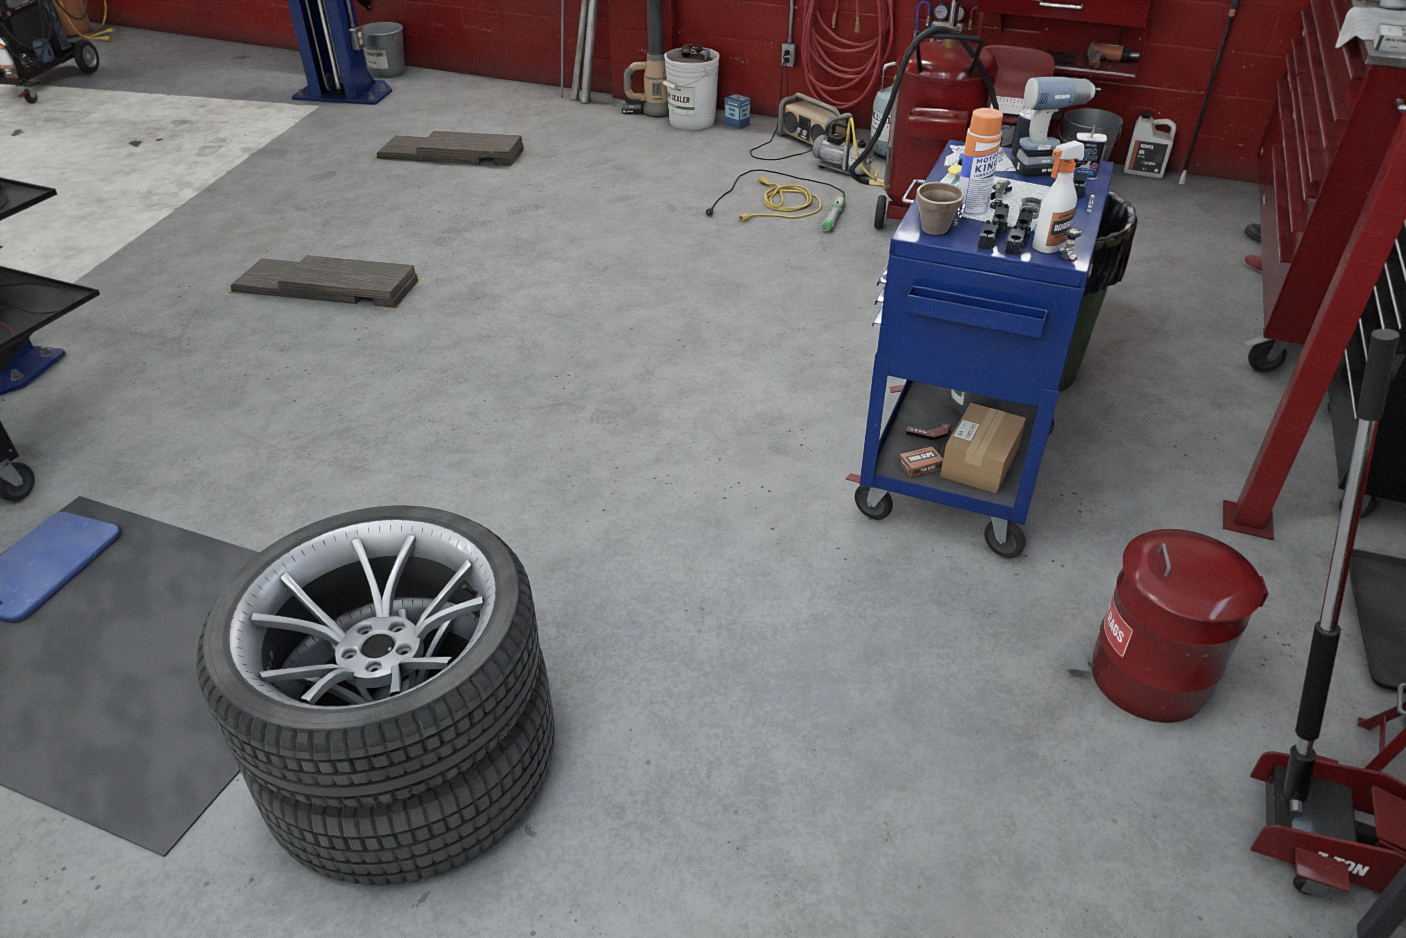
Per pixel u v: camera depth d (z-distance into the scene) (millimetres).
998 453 2894
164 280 4327
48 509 3169
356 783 1927
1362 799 2270
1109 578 2910
